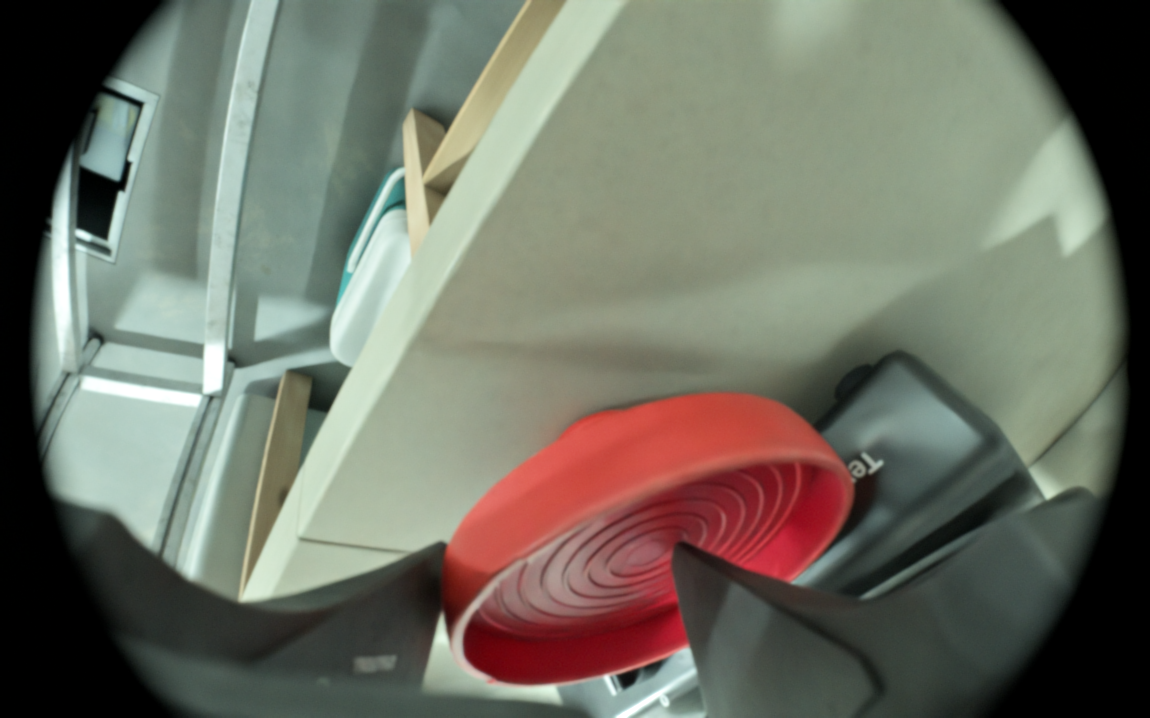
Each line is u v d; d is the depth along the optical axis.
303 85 0.759
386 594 0.090
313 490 0.157
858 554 0.167
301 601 0.072
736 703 0.090
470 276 0.119
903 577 0.196
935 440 0.156
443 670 0.269
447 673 0.274
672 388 0.170
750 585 0.088
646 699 0.212
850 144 0.129
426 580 0.115
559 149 0.106
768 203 0.133
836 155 0.130
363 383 0.146
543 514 0.094
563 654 0.162
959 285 0.189
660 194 0.121
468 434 0.153
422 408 0.141
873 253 0.160
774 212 0.136
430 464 0.156
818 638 0.062
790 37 0.105
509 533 0.097
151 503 1.187
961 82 0.126
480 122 0.486
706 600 0.109
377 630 0.086
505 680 0.138
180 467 0.762
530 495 0.099
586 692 0.235
